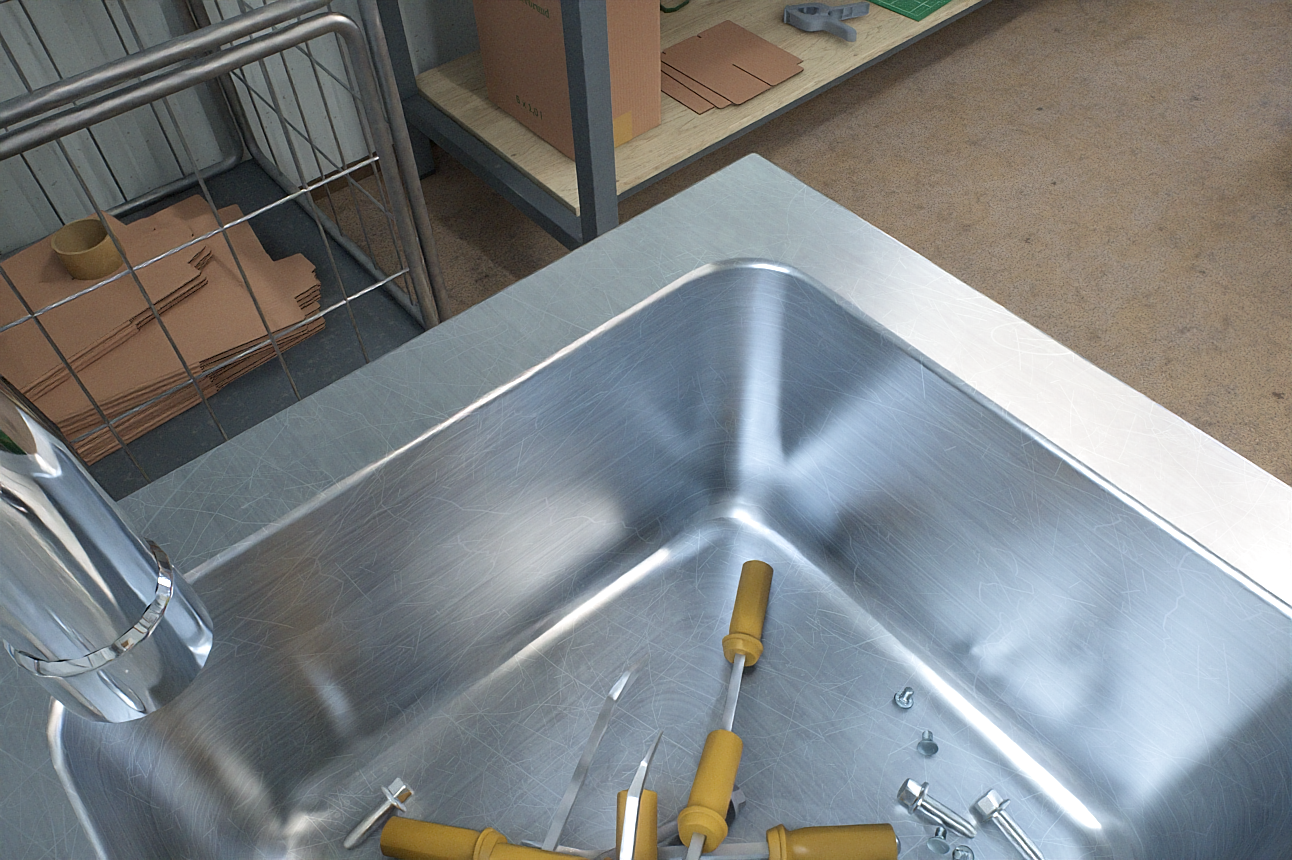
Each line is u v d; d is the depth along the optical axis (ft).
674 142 5.895
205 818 1.602
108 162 5.636
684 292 1.731
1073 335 5.716
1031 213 6.427
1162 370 5.527
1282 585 1.309
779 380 1.933
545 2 5.139
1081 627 1.619
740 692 1.998
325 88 6.252
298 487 1.447
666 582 2.162
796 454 2.039
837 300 1.681
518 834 1.831
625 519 2.081
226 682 1.531
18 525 0.403
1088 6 8.104
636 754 1.923
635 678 1.920
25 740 1.209
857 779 1.880
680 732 1.949
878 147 6.924
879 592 2.049
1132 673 1.580
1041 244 6.230
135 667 0.490
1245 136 6.914
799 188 1.873
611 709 1.856
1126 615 1.521
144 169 5.797
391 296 5.231
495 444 1.628
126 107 3.185
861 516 1.968
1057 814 1.822
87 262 4.724
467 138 6.024
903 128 7.064
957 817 1.798
